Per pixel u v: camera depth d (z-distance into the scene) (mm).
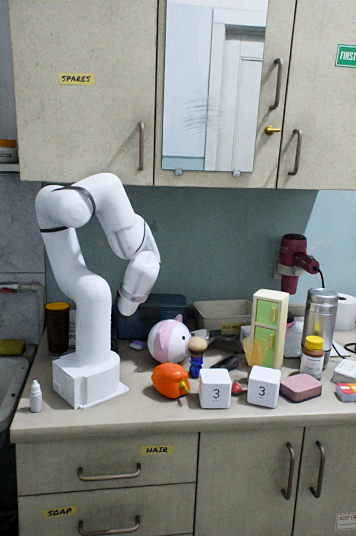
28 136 989
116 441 999
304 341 1227
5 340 1447
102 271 1483
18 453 972
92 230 1442
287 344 1370
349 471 1116
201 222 1487
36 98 971
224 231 1507
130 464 1021
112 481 1026
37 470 990
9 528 1697
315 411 1041
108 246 1464
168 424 984
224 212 1489
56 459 989
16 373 1310
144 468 1029
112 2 944
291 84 1040
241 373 1196
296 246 1427
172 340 1164
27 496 1004
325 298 1168
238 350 1330
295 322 1548
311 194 1516
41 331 1476
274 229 1531
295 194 1508
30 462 982
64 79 969
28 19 931
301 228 1544
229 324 1358
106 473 1018
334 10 1012
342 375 1156
